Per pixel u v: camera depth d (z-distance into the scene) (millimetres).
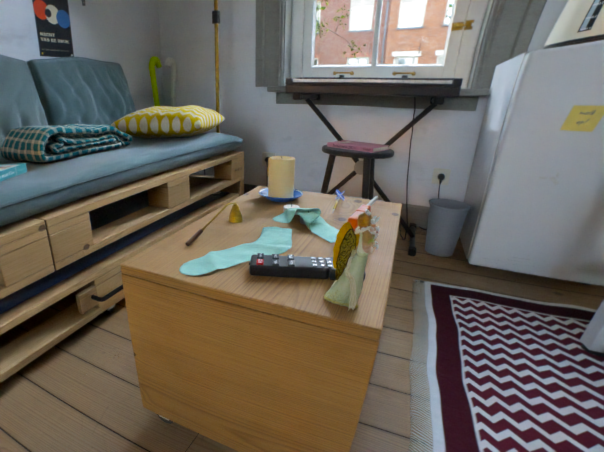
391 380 870
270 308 484
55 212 914
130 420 784
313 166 2105
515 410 747
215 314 538
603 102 1031
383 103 1772
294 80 1607
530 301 1151
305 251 635
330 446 522
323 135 2008
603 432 701
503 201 1238
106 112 1783
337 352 456
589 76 1025
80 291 1114
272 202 926
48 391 862
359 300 479
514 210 1230
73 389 872
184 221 1462
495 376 845
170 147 1392
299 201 932
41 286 941
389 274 545
